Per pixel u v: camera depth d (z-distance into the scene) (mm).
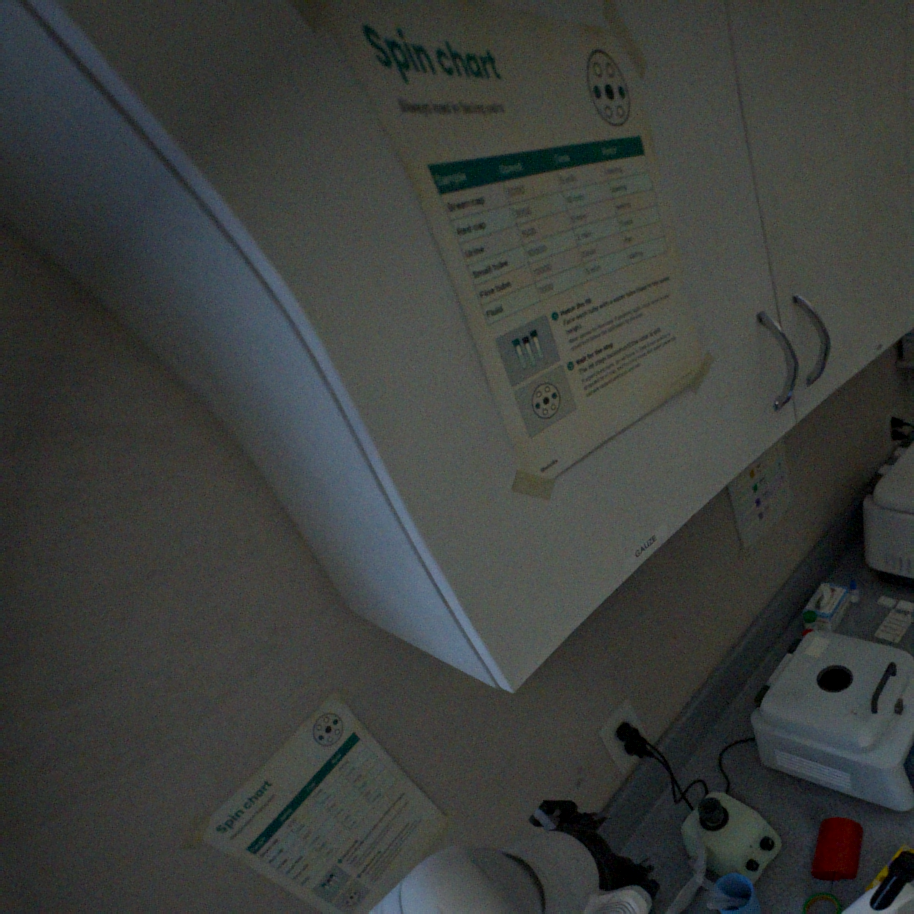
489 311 325
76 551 382
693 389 520
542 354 374
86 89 202
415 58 247
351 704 622
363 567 451
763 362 596
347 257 246
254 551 480
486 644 412
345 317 254
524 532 414
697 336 501
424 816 749
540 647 458
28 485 362
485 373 343
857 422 1564
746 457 622
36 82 216
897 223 761
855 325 740
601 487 465
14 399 353
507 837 902
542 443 401
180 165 206
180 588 434
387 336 277
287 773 560
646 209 396
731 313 529
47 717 393
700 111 401
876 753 1021
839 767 1064
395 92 243
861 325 754
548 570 444
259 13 211
